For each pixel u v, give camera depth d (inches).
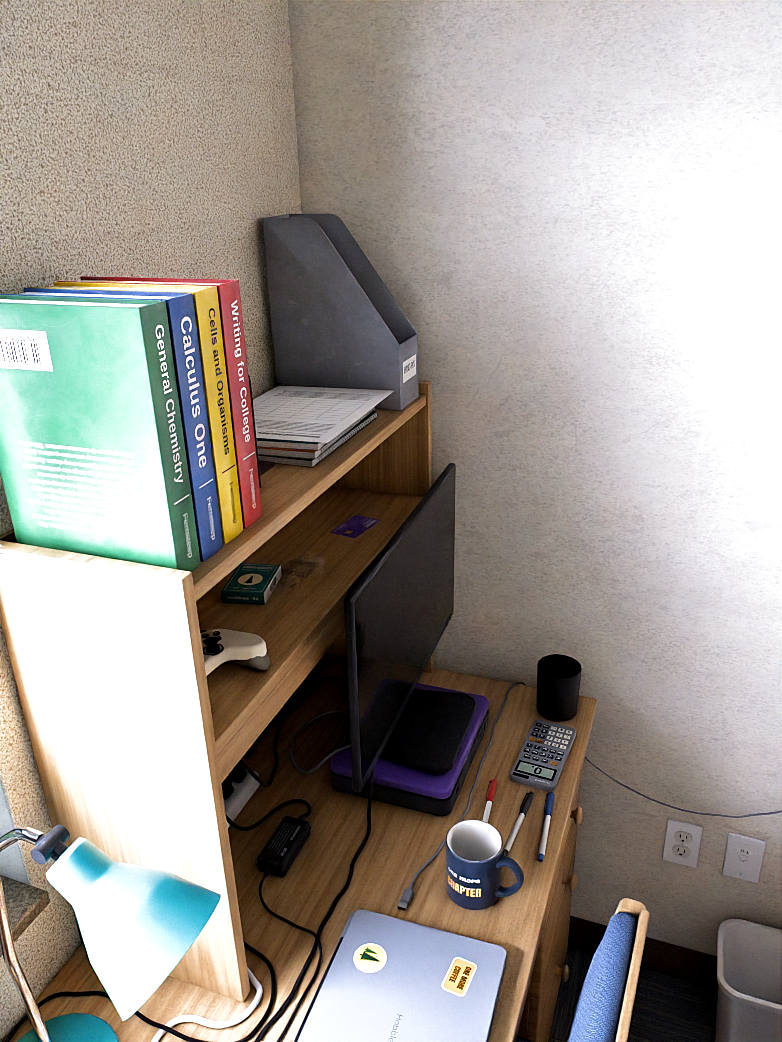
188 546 34.17
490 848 48.21
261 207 54.76
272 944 45.31
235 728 38.26
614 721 67.17
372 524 57.67
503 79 51.91
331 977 42.56
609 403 57.36
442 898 47.75
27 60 35.43
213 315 33.90
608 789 69.97
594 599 63.58
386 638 49.09
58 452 33.60
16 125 35.29
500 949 43.74
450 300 58.58
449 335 59.60
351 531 56.71
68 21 37.32
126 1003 29.21
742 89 47.65
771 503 56.04
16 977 36.23
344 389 55.43
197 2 45.87
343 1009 40.95
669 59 48.36
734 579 59.01
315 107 56.76
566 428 59.15
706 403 55.05
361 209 58.36
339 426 47.79
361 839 52.05
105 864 31.22
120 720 37.03
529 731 60.54
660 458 57.57
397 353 53.79
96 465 33.12
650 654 63.68
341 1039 39.56
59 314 30.90
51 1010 42.18
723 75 47.72
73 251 39.28
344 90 55.63
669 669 63.59
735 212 50.16
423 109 54.30
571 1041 40.49
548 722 61.32
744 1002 62.49
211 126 48.47
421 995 41.50
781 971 68.53
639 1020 71.65
